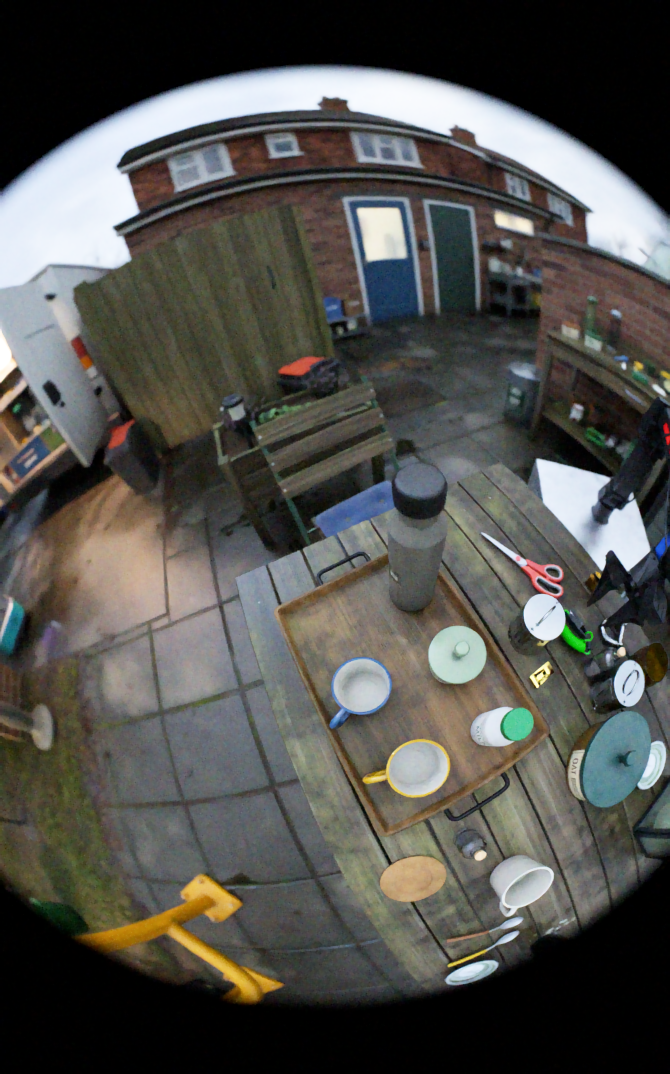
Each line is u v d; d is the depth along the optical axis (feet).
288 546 5.304
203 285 5.021
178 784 3.123
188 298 5.148
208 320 5.750
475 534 1.946
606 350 3.204
